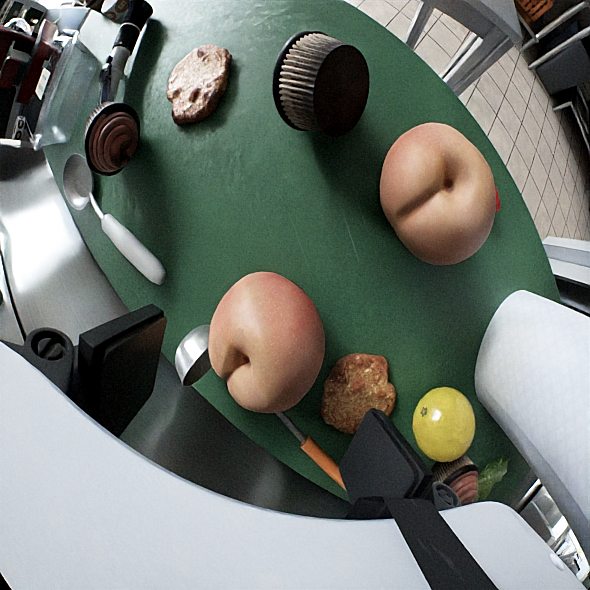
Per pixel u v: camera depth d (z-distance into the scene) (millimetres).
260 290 124
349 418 186
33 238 129
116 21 137
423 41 788
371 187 161
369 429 78
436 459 141
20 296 92
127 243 170
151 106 162
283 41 143
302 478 231
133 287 199
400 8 753
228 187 172
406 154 100
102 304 189
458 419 133
